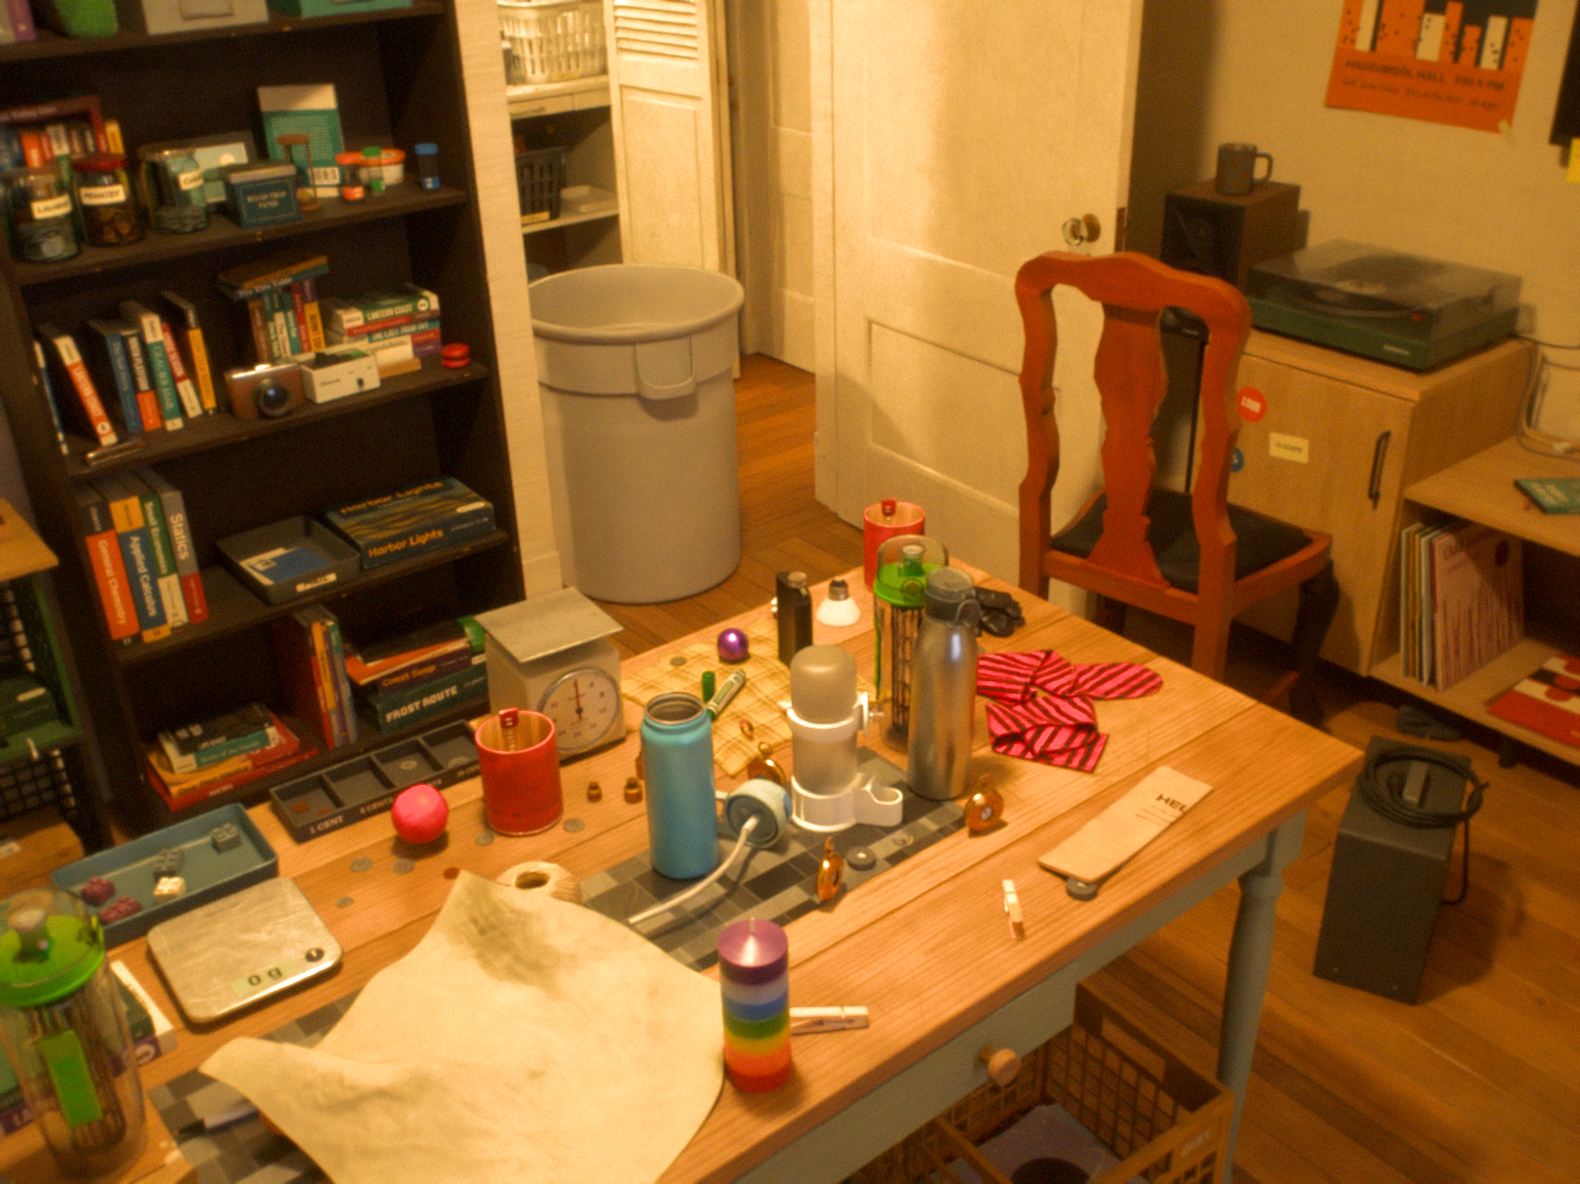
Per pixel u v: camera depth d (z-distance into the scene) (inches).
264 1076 49.70
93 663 107.41
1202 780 67.62
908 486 149.45
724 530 146.40
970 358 137.07
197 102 104.60
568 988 55.86
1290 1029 94.01
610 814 66.51
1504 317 118.55
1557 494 112.51
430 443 125.30
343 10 97.75
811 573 150.60
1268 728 71.18
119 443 99.50
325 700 116.42
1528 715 115.33
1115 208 117.66
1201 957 99.97
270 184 99.58
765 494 167.85
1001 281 130.38
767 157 194.62
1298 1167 84.66
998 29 122.47
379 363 111.72
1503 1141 85.89
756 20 187.93
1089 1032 83.32
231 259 109.81
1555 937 100.82
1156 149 146.97
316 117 104.90
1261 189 130.21
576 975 56.21
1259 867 71.01
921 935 58.95
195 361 103.77
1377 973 95.67
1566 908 103.35
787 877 62.21
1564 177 117.80
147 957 58.99
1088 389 125.72
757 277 204.30
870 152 139.60
